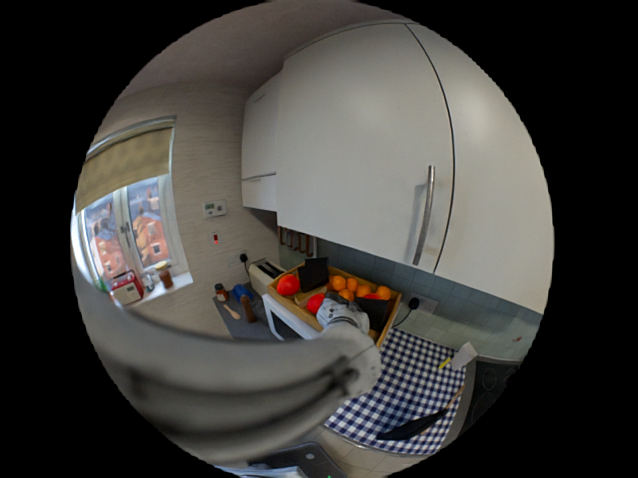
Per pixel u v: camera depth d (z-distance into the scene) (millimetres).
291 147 390
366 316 267
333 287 504
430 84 100
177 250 698
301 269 546
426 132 164
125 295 312
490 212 120
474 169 124
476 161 115
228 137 634
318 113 295
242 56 245
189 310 684
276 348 73
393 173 239
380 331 370
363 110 225
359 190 299
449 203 180
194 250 677
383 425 186
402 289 583
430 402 197
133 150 240
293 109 339
